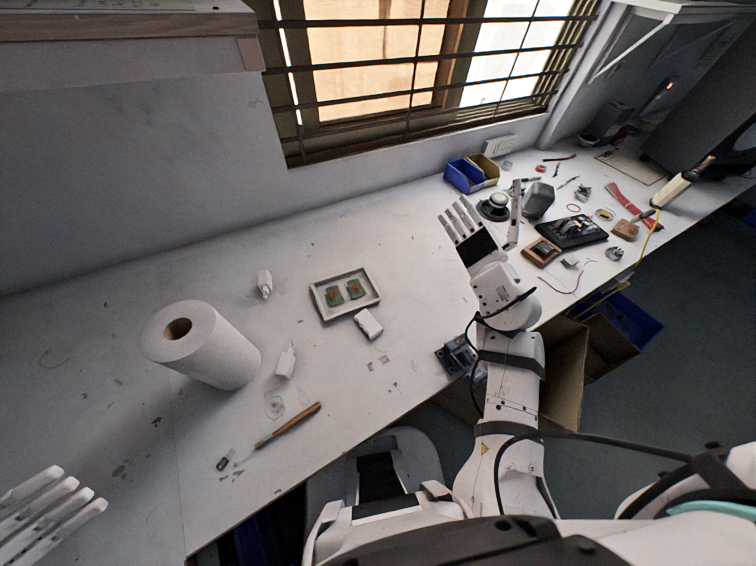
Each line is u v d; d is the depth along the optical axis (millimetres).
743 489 98
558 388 982
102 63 295
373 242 905
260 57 357
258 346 656
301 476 509
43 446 508
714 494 104
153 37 300
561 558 80
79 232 667
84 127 534
